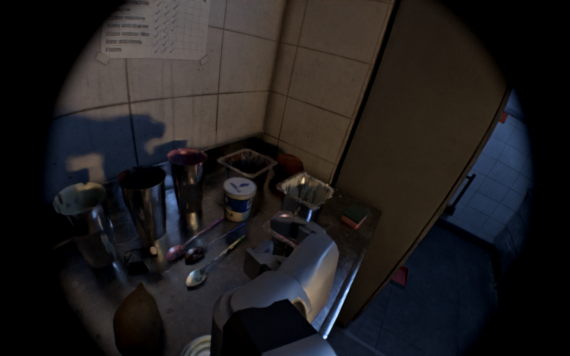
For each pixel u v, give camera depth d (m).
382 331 1.345
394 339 1.308
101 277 0.420
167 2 0.445
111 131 0.490
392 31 0.657
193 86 0.632
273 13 0.749
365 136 0.842
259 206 0.742
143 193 0.438
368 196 0.929
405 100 0.721
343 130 0.860
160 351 0.343
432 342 1.316
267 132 1.059
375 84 0.752
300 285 0.167
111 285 0.414
